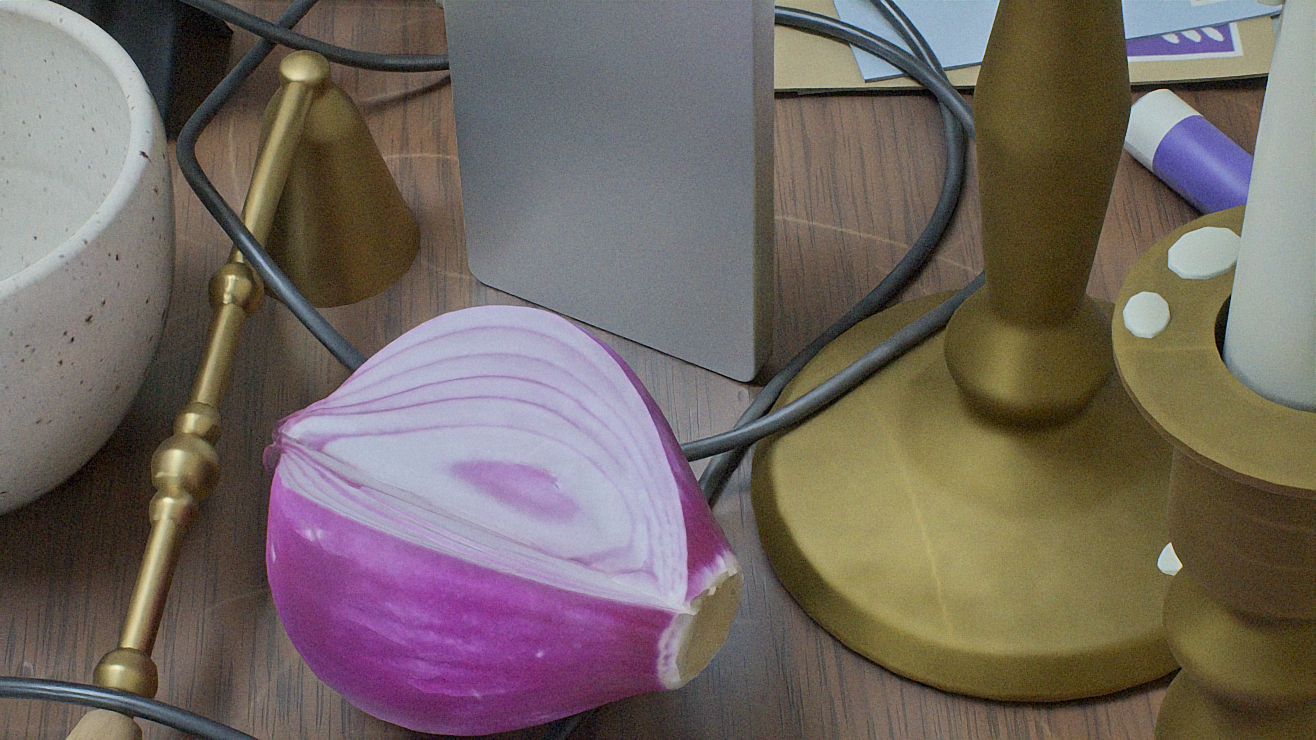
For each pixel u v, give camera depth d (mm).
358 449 499
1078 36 455
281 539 475
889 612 511
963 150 603
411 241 588
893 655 511
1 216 566
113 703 486
